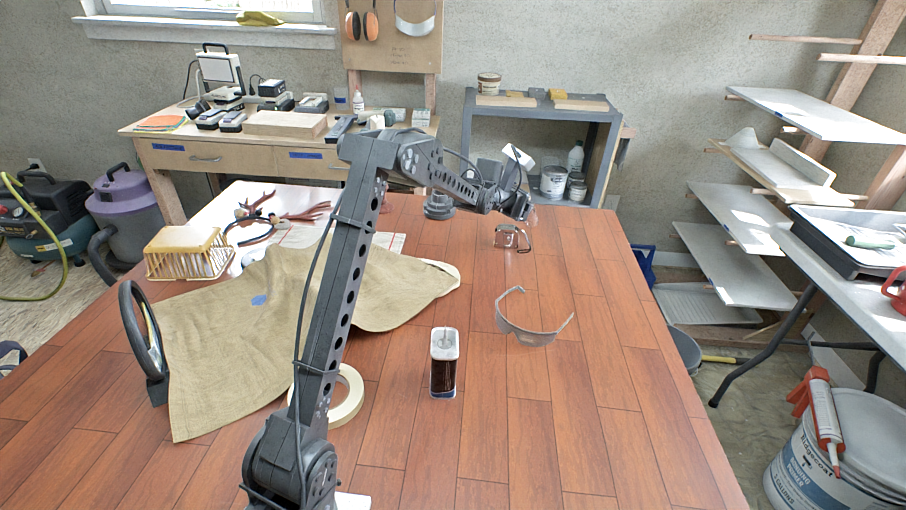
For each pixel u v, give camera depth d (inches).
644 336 35.66
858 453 43.29
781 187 59.01
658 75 73.34
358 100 75.49
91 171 93.91
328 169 65.68
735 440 60.15
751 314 78.47
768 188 59.64
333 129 65.05
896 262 43.78
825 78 71.46
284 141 63.52
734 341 74.06
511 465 26.24
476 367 32.44
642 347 34.63
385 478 25.36
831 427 43.27
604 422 28.88
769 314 82.30
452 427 28.24
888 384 61.28
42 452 26.06
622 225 90.54
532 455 26.81
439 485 25.12
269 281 38.52
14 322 74.92
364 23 64.32
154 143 65.61
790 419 63.16
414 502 24.30
